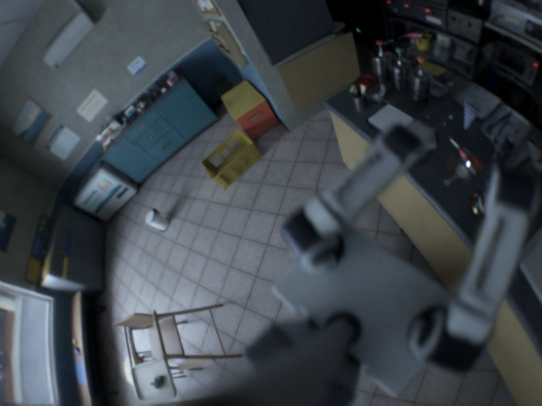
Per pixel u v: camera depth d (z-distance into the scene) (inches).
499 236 8.53
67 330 72.70
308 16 60.05
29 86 64.40
